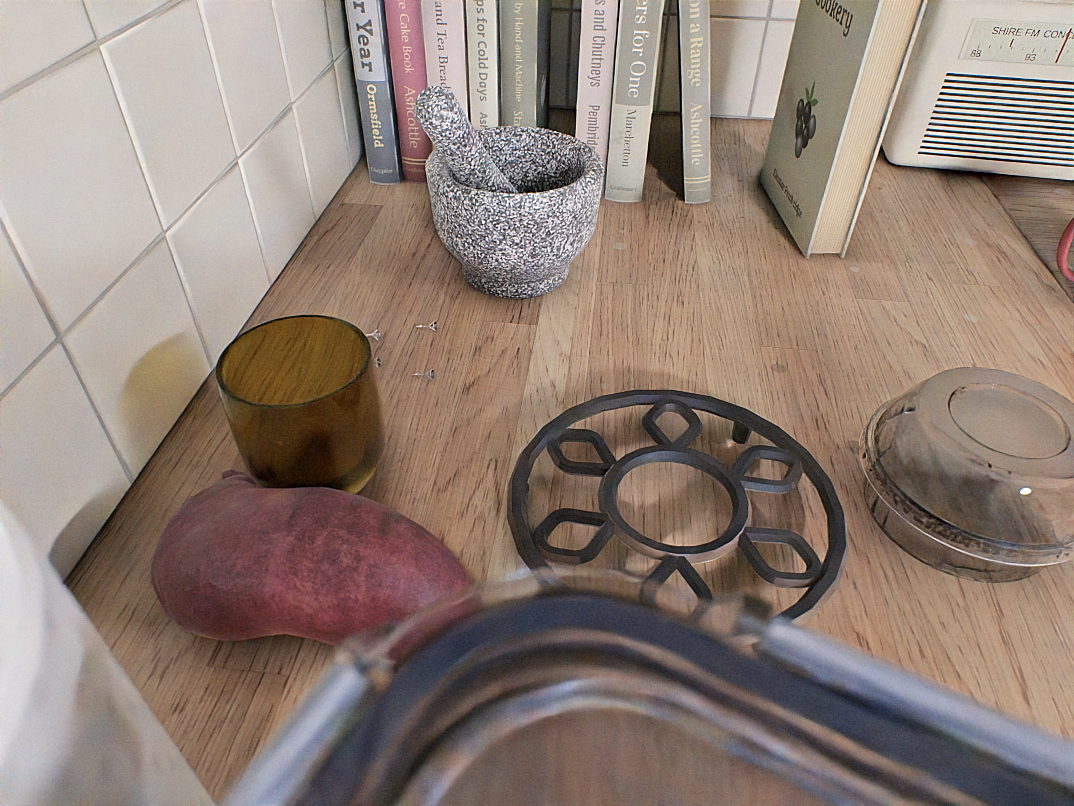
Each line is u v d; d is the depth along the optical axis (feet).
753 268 2.013
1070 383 1.668
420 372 1.668
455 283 1.940
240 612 1.014
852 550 1.317
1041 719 1.093
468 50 2.075
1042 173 2.405
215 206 1.600
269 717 1.081
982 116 2.336
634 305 1.875
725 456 1.485
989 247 2.113
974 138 2.388
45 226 1.125
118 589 1.238
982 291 1.943
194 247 1.533
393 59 2.130
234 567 1.005
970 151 2.412
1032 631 1.201
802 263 2.036
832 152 1.869
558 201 1.657
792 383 1.656
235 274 1.712
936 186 2.399
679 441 1.419
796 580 1.190
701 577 1.270
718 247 2.094
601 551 1.308
